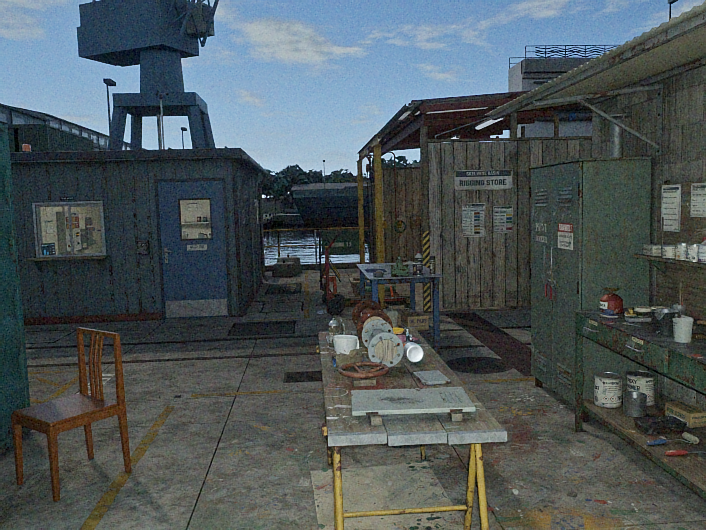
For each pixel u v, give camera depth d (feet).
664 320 11.839
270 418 16.503
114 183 31.047
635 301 15.332
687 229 13.588
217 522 11.111
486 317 29.973
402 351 11.211
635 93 15.792
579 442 14.266
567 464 13.127
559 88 13.142
